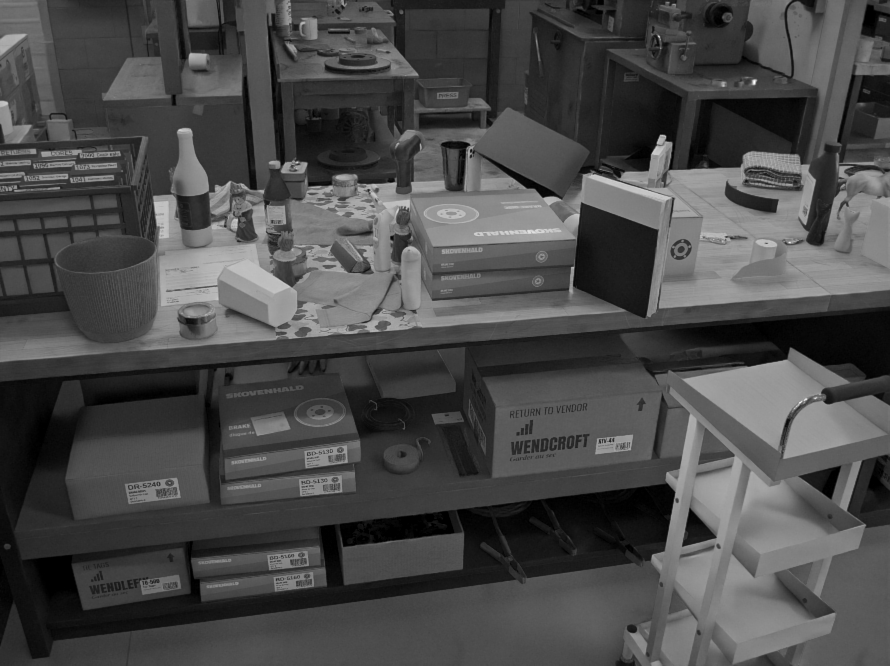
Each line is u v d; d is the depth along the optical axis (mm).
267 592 2097
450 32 6239
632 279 1842
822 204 2199
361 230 2217
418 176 5188
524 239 1877
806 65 4099
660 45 4144
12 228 1729
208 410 2263
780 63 4304
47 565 2068
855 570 2321
